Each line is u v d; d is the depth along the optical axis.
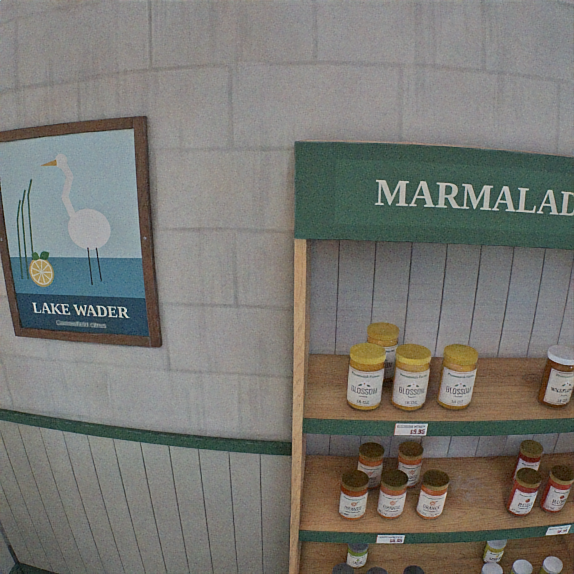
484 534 1.006
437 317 1.173
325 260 1.162
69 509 1.579
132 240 1.203
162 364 1.324
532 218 0.757
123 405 1.390
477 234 0.780
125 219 1.187
